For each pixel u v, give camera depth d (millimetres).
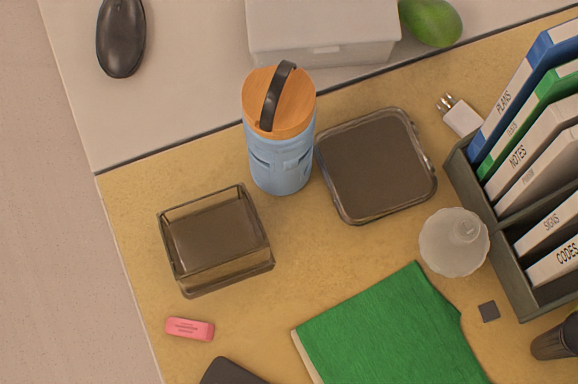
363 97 1046
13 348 1866
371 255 998
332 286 989
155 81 1056
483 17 1077
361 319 971
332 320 970
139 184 1019
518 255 918
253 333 976
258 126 806
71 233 1930
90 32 1073
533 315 914
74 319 1882
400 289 983
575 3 1086
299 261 996
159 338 974
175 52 1066
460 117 1025
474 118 1025
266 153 862
